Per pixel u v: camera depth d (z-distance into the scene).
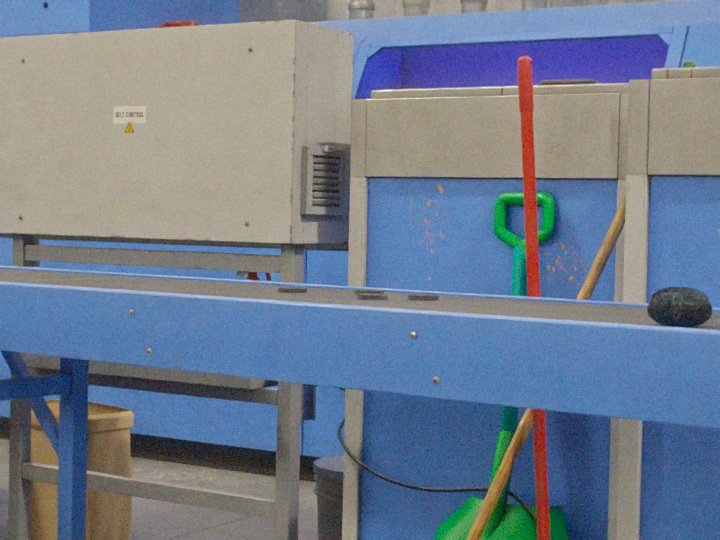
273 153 3.308
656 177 2.668
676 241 2.650
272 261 3.394
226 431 5.688
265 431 5.591
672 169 2.639
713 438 2.619
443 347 2.069
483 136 3.119
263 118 3.321
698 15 5.051
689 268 2.638
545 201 3.029
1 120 3.753
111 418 4.196
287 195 3.289
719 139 2.593
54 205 3.661
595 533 3.011
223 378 3.417
